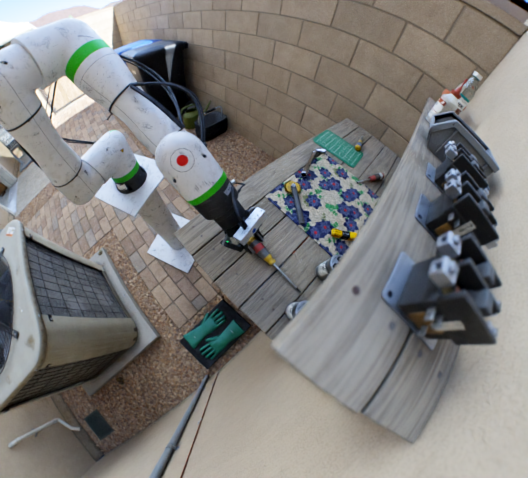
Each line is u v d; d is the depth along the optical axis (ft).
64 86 6.348
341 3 1.577
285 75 3.634
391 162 2.717
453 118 0.644
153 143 1.156
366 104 2.902
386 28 1.519
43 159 0.801
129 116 0.985
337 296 0.355
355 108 3.132
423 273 0.332
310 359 0.296
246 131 6.232
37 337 0.931
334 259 1.444
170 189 5.209
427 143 0.720
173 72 4.936
